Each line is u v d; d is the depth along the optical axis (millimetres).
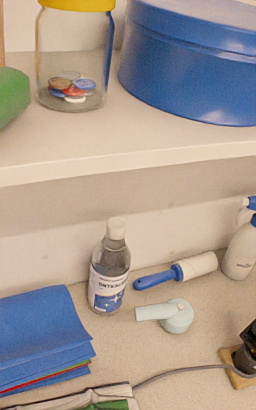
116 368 677
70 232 705
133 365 686
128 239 787
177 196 753
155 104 354
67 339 645
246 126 353
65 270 777
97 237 745
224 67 308
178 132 325
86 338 647
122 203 706
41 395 616
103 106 345
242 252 818
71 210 667
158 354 710
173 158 310
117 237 626
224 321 788
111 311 746
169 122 337
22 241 672
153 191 716
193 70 316
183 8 320
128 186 681
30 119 309
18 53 435
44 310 694
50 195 625
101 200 679
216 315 798
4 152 267
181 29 298
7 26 416
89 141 293
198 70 315
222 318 794
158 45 320
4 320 660
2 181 260
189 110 341
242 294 852
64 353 646
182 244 880
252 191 845
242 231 810
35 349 618
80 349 658
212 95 327
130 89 373
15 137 285
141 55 341
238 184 806
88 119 321
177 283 854
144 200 724
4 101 261
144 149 295
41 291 723
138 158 296
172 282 855
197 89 326
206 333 760
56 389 629
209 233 893
